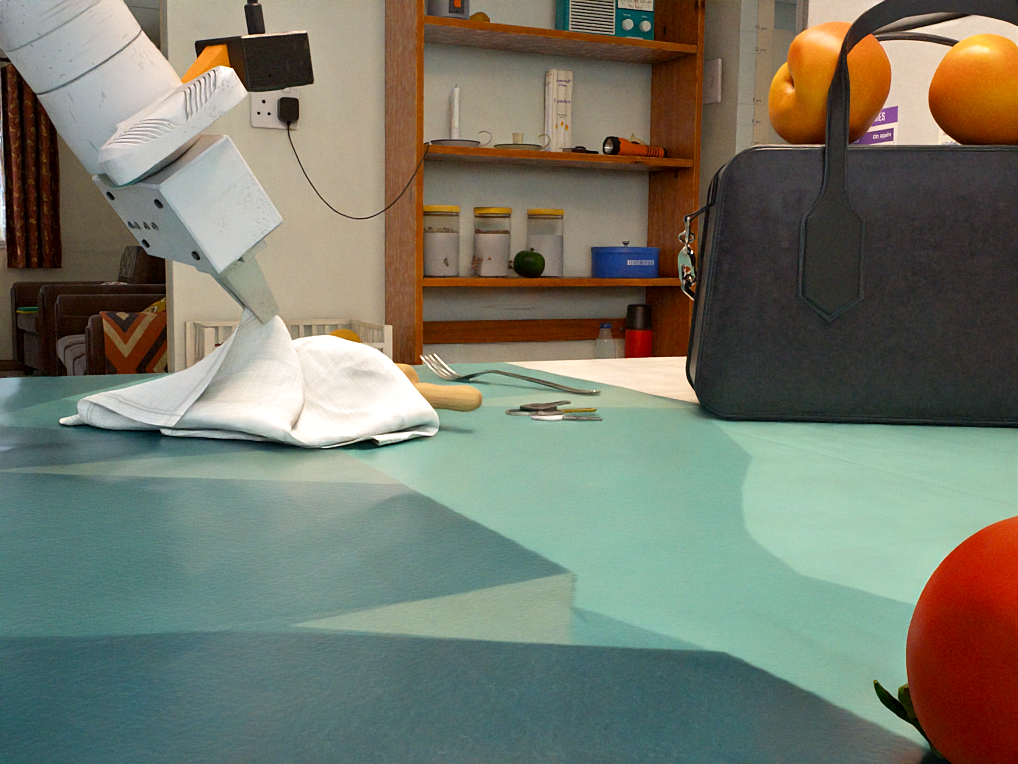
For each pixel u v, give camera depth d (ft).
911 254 2.471
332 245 9.229
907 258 2.472
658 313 10.362
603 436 2.333
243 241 2.123
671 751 0.862
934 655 0.738
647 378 3.423
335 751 0.854
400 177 8.962
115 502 1.675
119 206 2.267
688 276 2.863
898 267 2.476
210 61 2.166
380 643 1.090
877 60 2.486
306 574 1.317
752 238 2.502
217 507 1.651
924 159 2.456
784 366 2.527
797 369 2.524
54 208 25.004
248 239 2.129
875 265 2.481
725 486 1.847
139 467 1.942
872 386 2.512
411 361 8.893
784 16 19.629
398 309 9.123
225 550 1.417
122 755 0.843
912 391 2.506
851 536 1.529
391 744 0.868
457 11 8.782
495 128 9.752
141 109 2.012
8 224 24.648
